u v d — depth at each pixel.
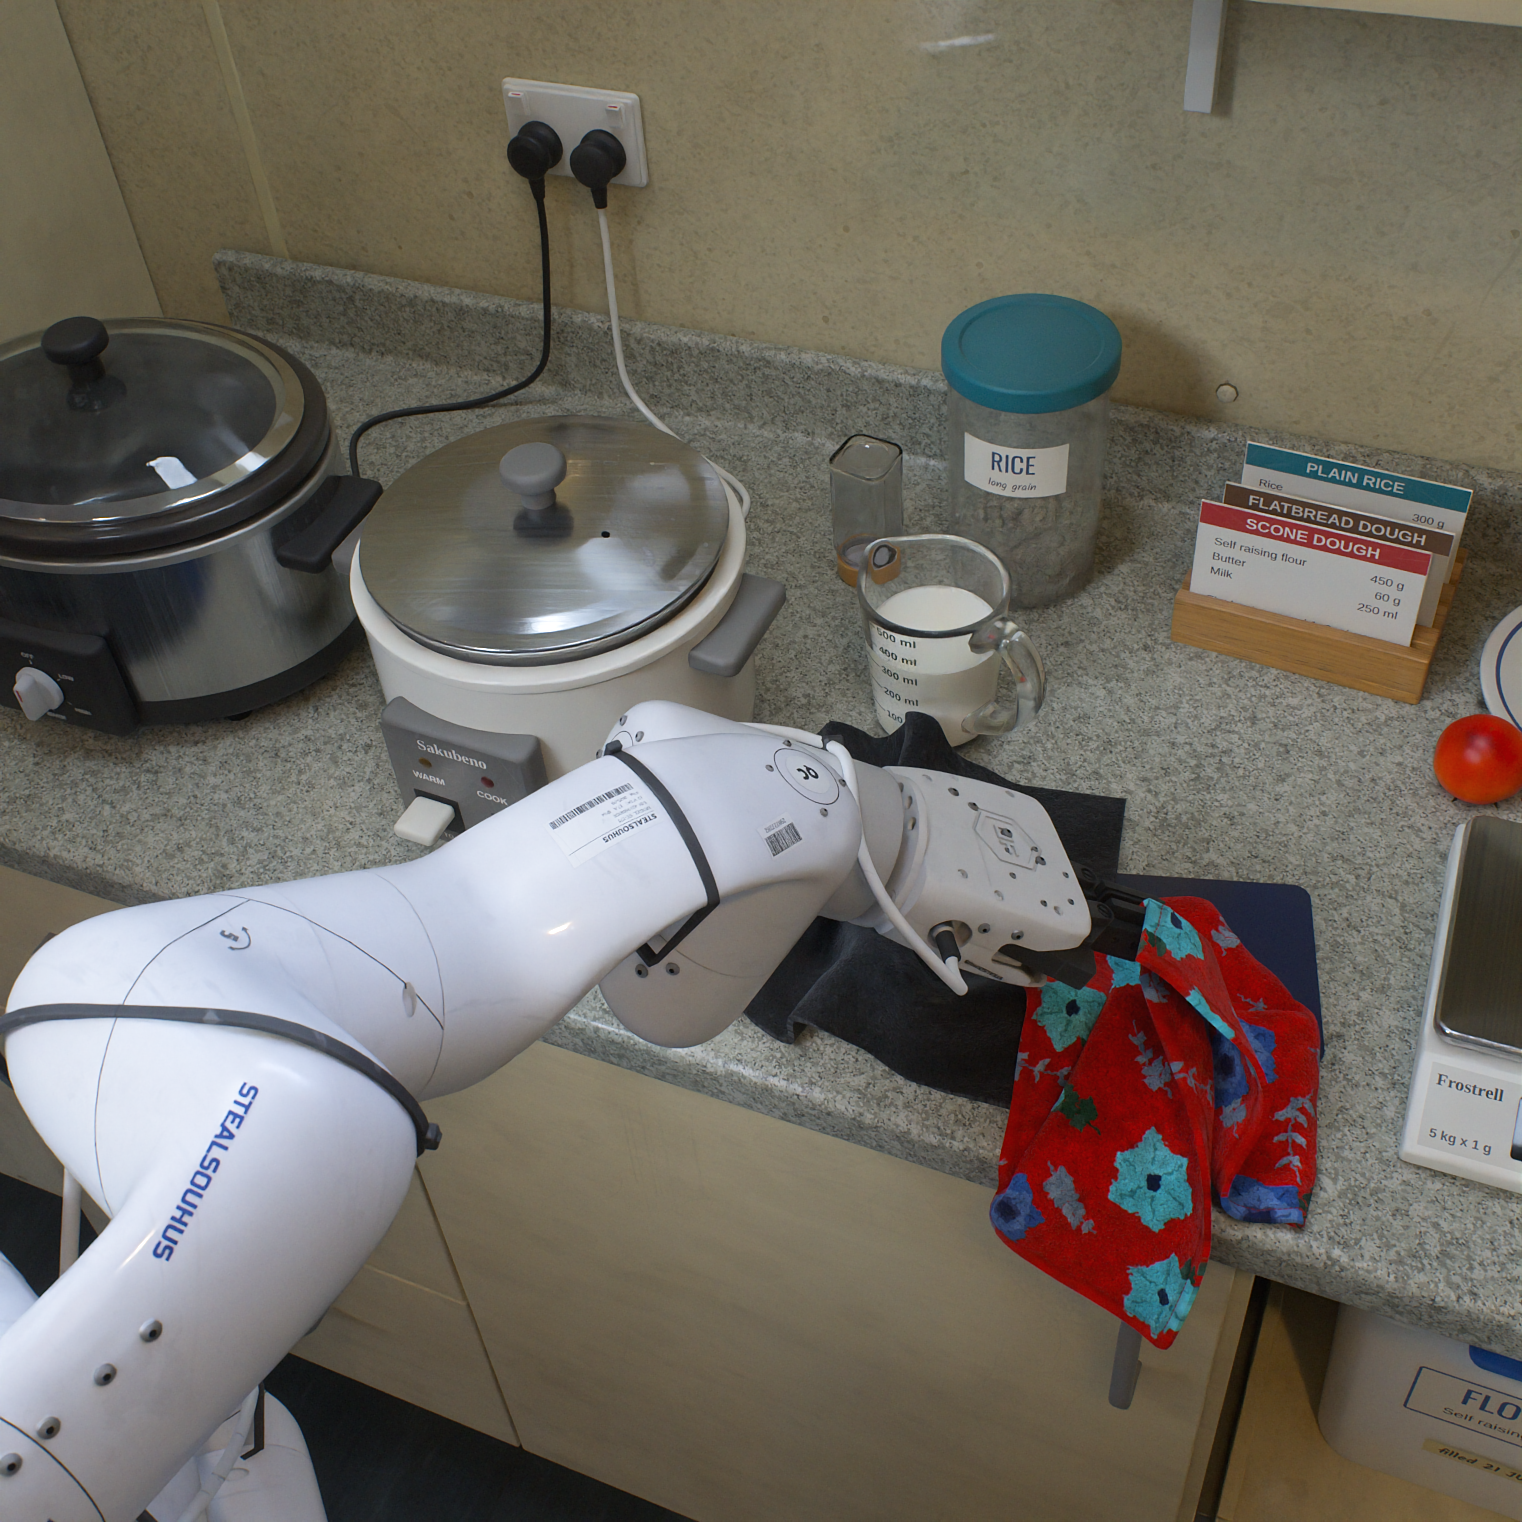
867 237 1.329
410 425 1.508
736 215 1.362
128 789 1.225
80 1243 2.005
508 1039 0.633
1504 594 1.261
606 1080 1.127
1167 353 1.294
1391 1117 0.974
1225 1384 1.113
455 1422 1.826
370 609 1.073
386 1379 1.697
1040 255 1.281
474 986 0.617
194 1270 0.482
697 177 1.353
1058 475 1.198
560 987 0.636
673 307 1.446
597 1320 1.395
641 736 0.787
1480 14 0.823
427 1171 1.332
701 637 1.057
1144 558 1.317
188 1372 0.489
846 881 0.821
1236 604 1.215
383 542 1.085
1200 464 1.317
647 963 0.722
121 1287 0.472
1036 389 1.147
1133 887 1.096
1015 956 0.864
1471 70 1.080
